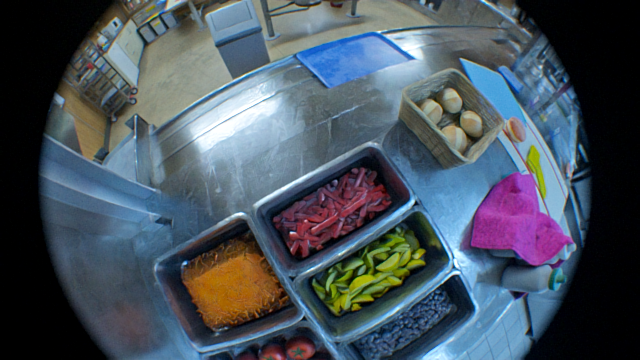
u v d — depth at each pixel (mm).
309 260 393
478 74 515
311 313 334
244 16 977
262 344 390
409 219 443
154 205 418
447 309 358
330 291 400
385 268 383
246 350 383
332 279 412
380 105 474
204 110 601
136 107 1795
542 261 207
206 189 425
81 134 1131
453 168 389
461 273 335
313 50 654
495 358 748
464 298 336
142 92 1884
